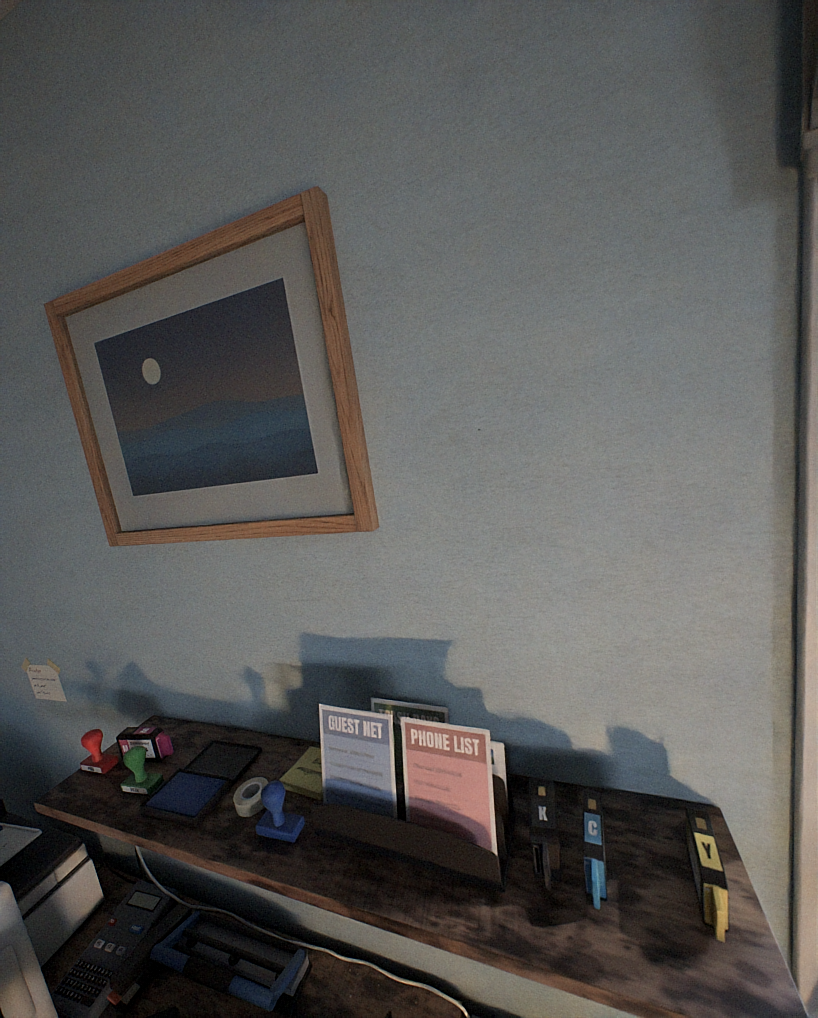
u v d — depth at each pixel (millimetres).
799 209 363
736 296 390
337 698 668
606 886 408
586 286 431
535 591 517
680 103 376
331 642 649
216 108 534
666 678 483
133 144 589
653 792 517
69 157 634
